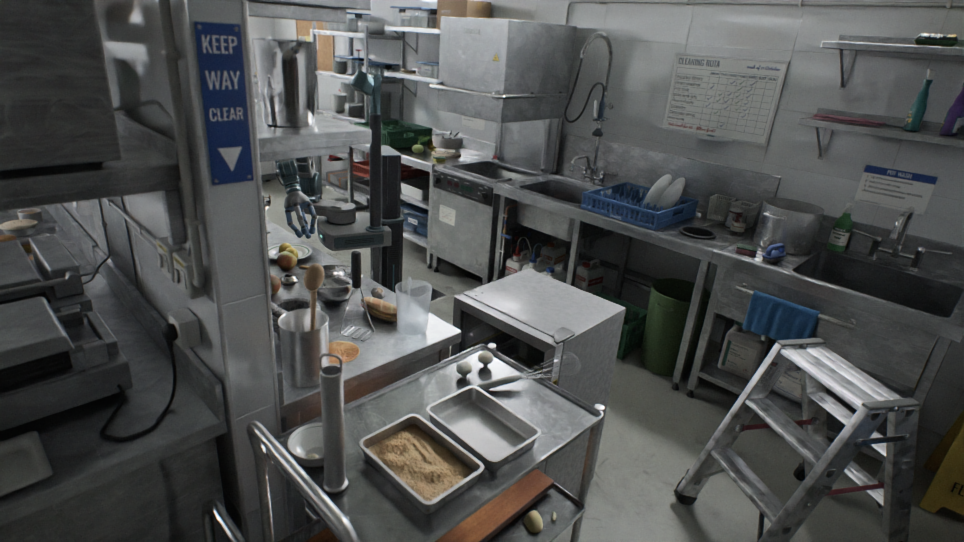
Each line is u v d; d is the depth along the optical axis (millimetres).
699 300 2935
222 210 1144
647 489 2438
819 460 1860
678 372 3113
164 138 1161
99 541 1217
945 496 2388
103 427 1263
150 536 1299
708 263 2853
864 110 2824
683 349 3059
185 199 1116
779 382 2842
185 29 993
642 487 2447
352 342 1725
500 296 2154
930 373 2281
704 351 2977
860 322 2395
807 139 3033
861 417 1783
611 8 3673
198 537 1394
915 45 2619
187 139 1104
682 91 3448
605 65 3796
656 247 3827
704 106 3373
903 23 2642
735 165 3333
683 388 3181
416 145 4590
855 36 2773
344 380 1542
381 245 2628
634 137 3761
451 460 1294
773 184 3186
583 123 4022
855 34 2782
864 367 2423
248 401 1334
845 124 2662
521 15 4199
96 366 1324
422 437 1358
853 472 2193
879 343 2362
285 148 1227
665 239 2947
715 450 2261
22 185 971
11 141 957
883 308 2313
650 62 3565
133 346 1590
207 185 1106
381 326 1829
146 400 1373
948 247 2690
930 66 2607
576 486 2342
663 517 2298
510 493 1618
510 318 1991
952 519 2390
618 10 3641
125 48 1260
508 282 2281
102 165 1083
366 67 5006
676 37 3414
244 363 1293
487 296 2146
